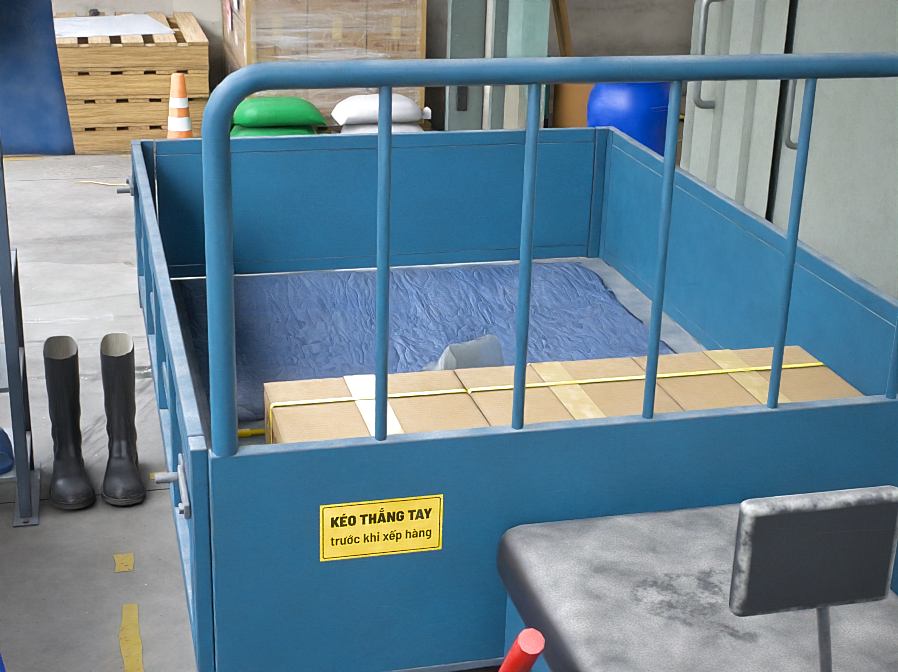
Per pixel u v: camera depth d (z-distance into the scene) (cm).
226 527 174.5
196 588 179.2
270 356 290.6
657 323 180.1
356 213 343.5
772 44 365.4
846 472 195.2
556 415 207.4
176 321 214.1
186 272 338.0
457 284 331.5
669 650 153.7
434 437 177.6
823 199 349.2
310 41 702.9
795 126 360.7
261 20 693.5
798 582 87.4
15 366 337.8
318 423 202.3
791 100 351.1
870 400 192.8
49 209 613.3
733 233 287.0
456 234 351.9
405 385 216.4
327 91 713.9
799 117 358.4
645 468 186.8
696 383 220.4
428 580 184.5
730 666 151.1
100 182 658.3
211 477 171.6
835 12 338.2
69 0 787.1
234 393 168.8
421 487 179.3
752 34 376.2
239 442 253.5
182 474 183.4
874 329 237.1
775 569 86.6
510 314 319.4
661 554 173.4
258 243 340.0
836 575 88.0
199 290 321.0
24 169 677.0
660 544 175.8
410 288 327.9
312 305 317.5
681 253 312.9
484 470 180.8
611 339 305.9
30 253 554.4
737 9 383.6
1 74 331.3
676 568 170.3
